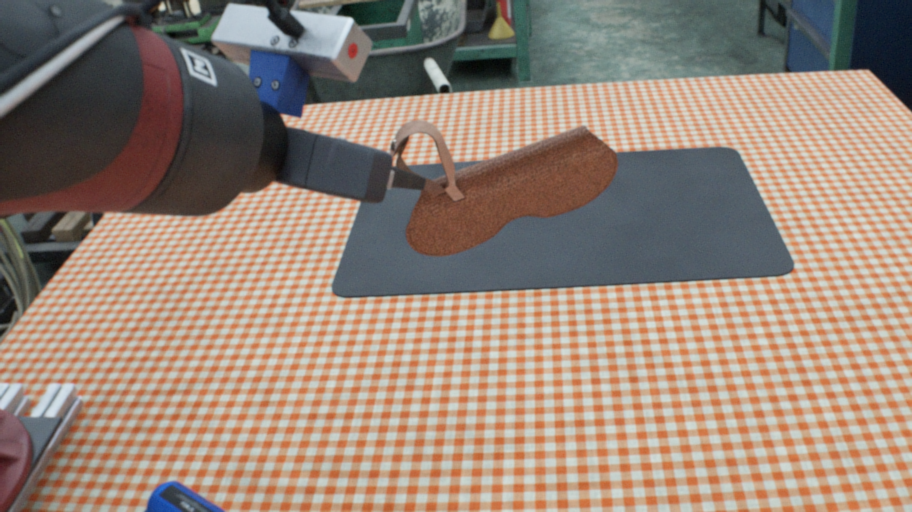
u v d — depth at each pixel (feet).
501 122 4.302
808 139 3.772
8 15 0.800
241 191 1.199
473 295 2.985
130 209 1.082
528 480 2.205
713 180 3.509
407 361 2.702
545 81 11.236
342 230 3.501
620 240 3.178
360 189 1.326
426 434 2.401
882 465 2.073
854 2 7.171
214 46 13.032
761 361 2.499
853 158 3.566
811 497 2.023
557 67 11.669
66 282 3.383
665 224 3.242
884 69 7.939
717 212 3.277
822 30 8.747
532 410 2.439
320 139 1.304
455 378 2.604
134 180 1.007
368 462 2.327
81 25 0.854
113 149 0.932
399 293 3.033
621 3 14.185
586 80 11.114
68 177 0.906
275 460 2.369
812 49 9.177
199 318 3.045
